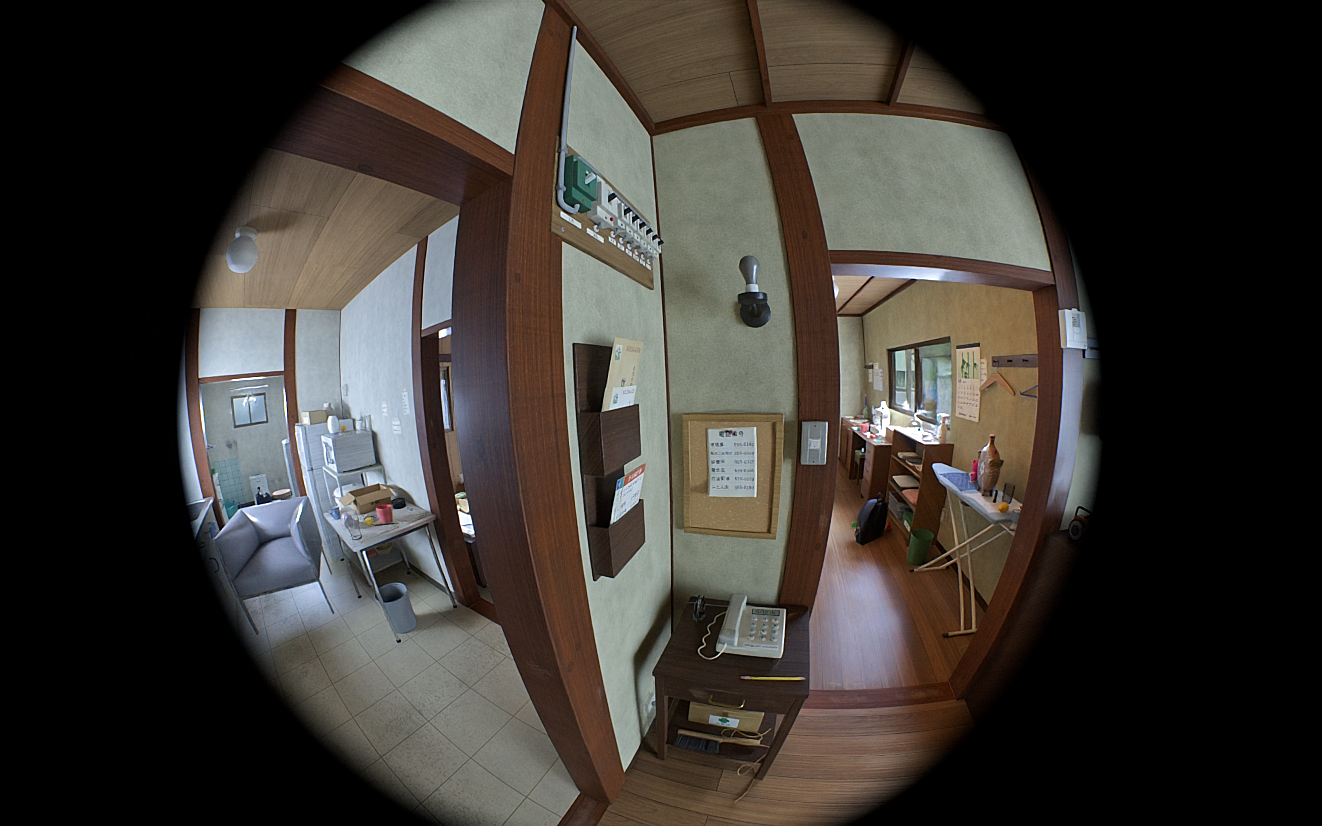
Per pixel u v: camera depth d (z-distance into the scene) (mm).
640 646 808
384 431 1868
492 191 383
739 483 924
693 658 716
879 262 686
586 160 543
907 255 643
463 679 1098
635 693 771
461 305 424
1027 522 548
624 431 614
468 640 1400
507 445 410
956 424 1698
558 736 525
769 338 857
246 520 1049
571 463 539
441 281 1409
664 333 970
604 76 572
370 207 977
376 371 1849
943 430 1800
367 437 1880
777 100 669
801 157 712
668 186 905
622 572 710
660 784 640
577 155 493
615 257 654
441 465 1664
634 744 756
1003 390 1104
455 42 196
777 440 862
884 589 1546
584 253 563
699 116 789
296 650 817
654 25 416
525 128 360
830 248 744
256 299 1249
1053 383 465
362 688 811
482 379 417
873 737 617
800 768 602
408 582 1852
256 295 1198
